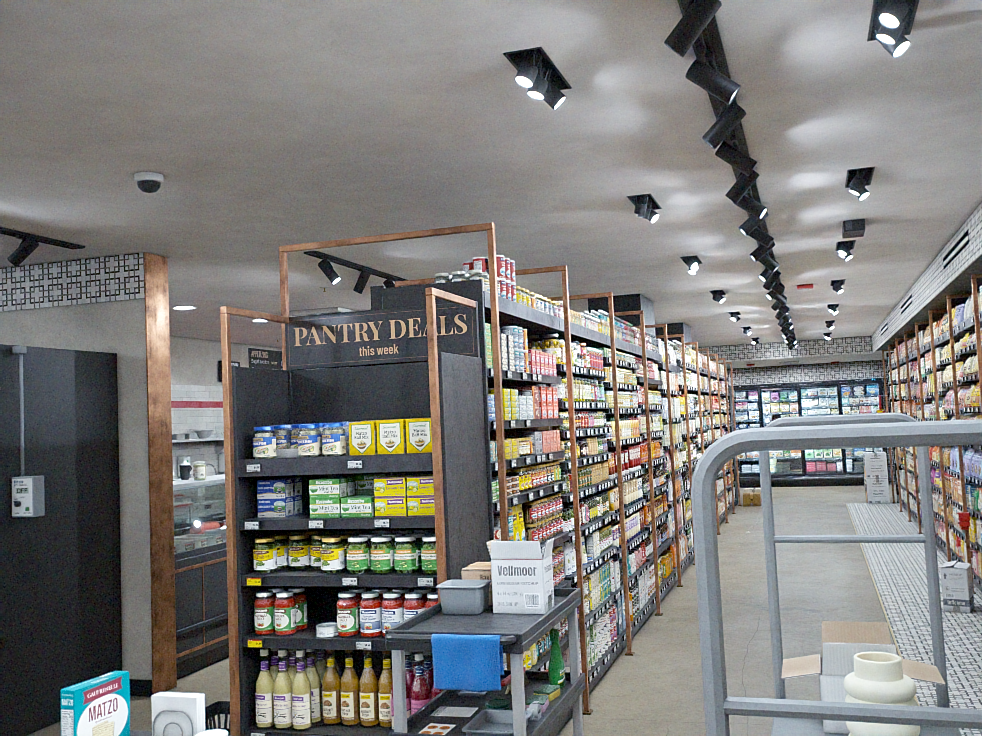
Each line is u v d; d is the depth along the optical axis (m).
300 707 3.778
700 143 4.250
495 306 4.096
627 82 3.434
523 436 5.017
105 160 4.111
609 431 6.466
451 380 3.727
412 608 3.655
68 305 6.319
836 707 1.060
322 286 7.934
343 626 3.737
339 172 4.452
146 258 6.153
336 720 3.830
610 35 3.008
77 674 5.707
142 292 6.135
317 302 8.906
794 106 3.800
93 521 5.898
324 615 4.204
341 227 5.659
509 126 3.876
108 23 2.772
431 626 3.195
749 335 15.104
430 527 3.622
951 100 3.832
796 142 4.311
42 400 5.572
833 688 2.195
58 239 5.662
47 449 5.585
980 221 5.854
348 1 2.688
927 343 10.219
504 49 3.079
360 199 4.991
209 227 5.505
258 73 3.193
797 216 5.961
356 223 5.567
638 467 7.678
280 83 3.292
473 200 5.125
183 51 2.989
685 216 5.797
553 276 7.960
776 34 3.068
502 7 2.770
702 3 2.653
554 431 5.199
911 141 4.394
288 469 3.814
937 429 1.038
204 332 11.047
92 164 4.163
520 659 2.902
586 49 3.111
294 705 3.786
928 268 8.393
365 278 7.053
